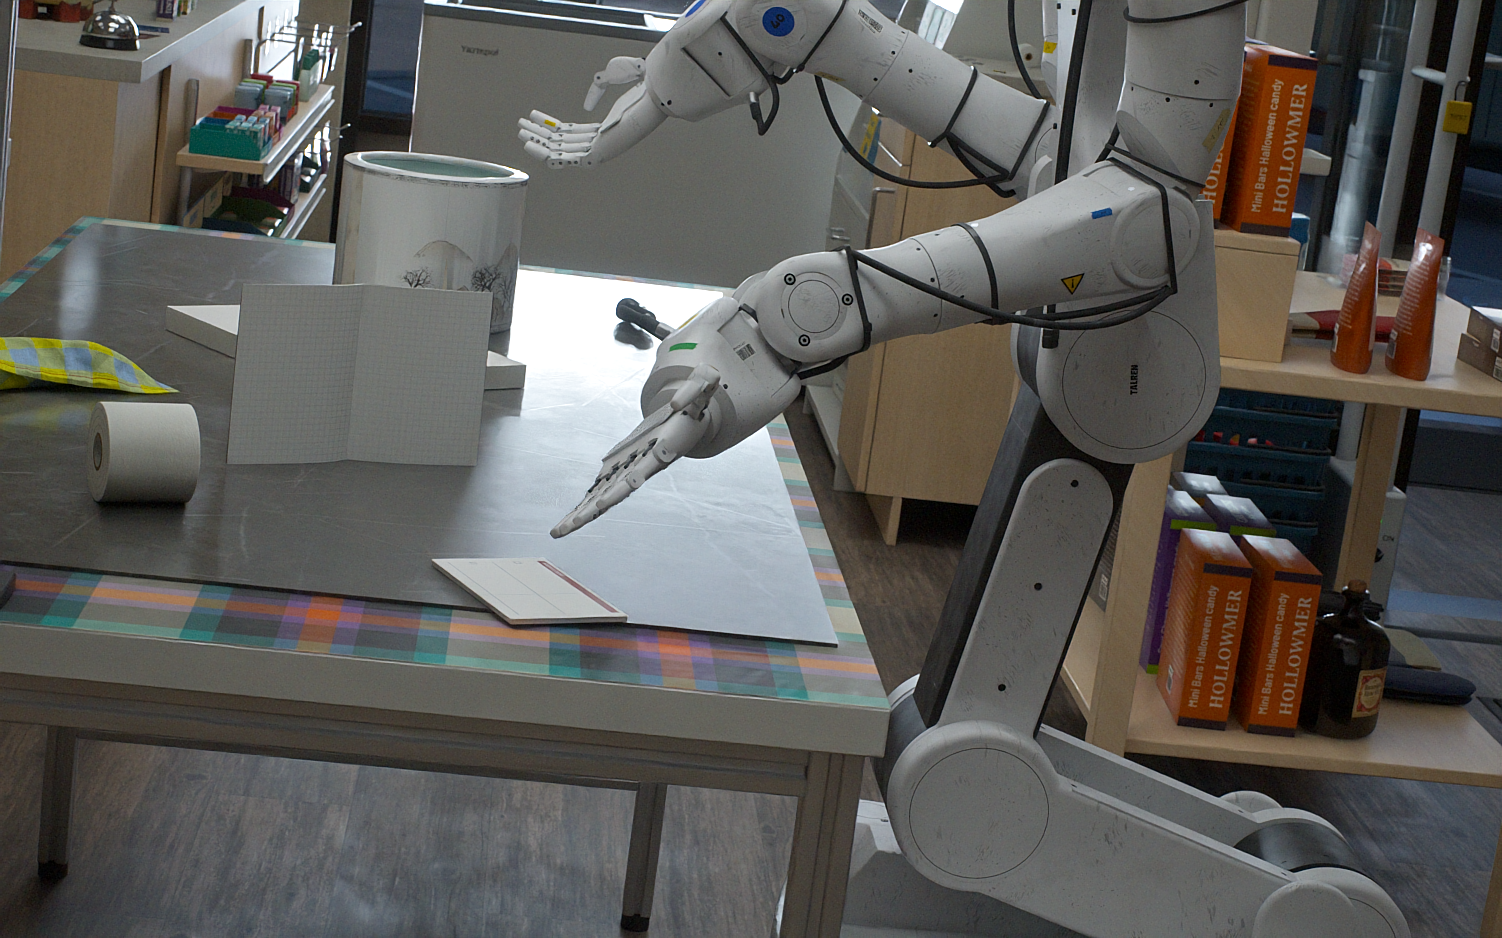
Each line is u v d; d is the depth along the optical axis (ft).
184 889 11.178
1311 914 8.342
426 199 9.038
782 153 22.026
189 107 15.185
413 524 6.738
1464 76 16.422
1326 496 17.617
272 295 7.036
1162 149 7.386
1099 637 13.626
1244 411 16.714
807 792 5.861
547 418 8.100
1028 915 9.112
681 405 6.503
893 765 8.408
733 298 7.324
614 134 8.850
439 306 7.259
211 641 5.672
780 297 7.076
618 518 7.046
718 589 6.504
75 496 6.604
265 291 7.023
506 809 12.523
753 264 22.209
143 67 12.999
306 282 9.800
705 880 11.977
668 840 12.394
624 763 5.819
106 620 5.722
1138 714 12.442
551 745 5.826
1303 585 12.230
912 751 8.312
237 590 6.047
